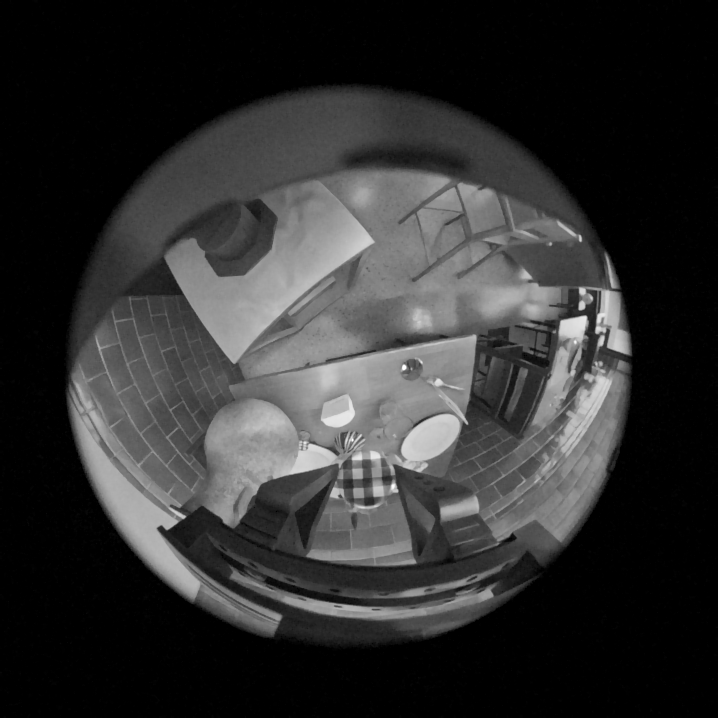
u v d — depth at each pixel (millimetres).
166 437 401
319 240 261
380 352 383
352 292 991
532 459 448
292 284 293
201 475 514
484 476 538
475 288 978
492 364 731
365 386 406
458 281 963
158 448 338
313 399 413
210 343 834
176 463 402
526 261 658
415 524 56
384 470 99
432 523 54
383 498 85
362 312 1044
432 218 777
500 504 365
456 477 610
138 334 322
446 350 379
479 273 928
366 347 1136
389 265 928
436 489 52
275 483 58
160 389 429
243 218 174
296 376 387
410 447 488
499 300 1008
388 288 988
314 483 70
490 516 344
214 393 810
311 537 56
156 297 404
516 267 870
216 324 308
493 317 1069
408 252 891
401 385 410
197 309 287
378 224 812
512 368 499
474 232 391
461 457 711
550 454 389
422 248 876
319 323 1058
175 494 319
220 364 916
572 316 921
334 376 391
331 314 1039
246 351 361
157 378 420
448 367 398
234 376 1052
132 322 285
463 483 561
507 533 232
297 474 77
